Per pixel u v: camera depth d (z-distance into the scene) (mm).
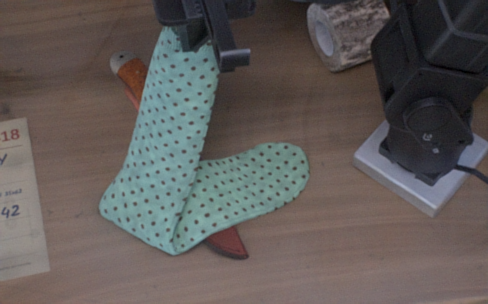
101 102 917
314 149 894
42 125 902
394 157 858
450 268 836
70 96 920
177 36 716
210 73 746
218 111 914
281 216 859
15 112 909
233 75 935
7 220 851
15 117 906
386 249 844
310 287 825
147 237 825
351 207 864
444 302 822
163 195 813
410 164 847
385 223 857
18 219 851
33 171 876
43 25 962
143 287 822
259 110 915
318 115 914
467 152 875
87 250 839
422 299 821
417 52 737
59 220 853
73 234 846
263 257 838
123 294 818
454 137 790
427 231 854
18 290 819
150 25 964
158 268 831
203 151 891
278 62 944
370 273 832
